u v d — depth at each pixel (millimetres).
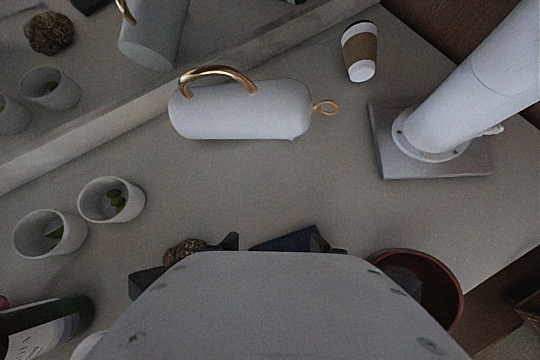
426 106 321
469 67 245
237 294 67
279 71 460
